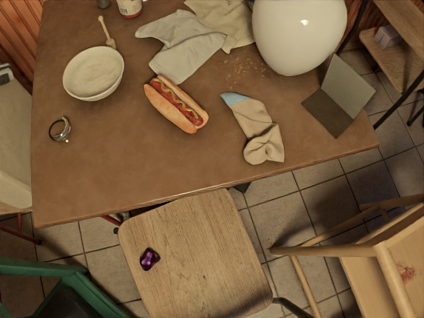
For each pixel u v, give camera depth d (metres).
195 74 0.665
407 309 0.493
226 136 0.608
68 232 1.242
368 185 1.334
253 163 0.580
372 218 1.275
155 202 0.564
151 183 0.570
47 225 0.542
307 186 1.333
